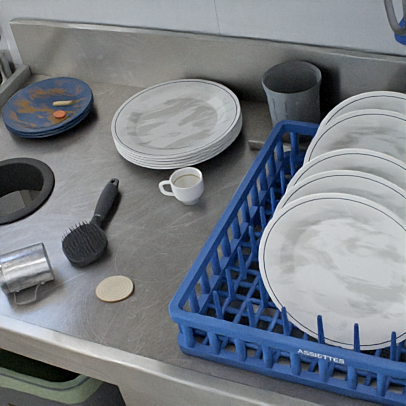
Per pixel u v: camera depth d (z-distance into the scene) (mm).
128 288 1431
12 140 1823
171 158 1617
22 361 2100
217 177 1620
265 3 1634
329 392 1219
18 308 1444
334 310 1258
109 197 1589
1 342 1416
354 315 1246
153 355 1323
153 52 1807
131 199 1612
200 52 1752
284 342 1178
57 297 1449
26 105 1883
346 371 1233
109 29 1818
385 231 1145
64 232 1572
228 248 1417
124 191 1633
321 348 1159
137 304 1409
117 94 1890
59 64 1956
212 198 1578
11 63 2074
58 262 1514
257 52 1688
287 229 1212
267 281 1268
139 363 1277
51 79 1924
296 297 1268
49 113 1843
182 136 1680
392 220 1122
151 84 1877
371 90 1633
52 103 1871
